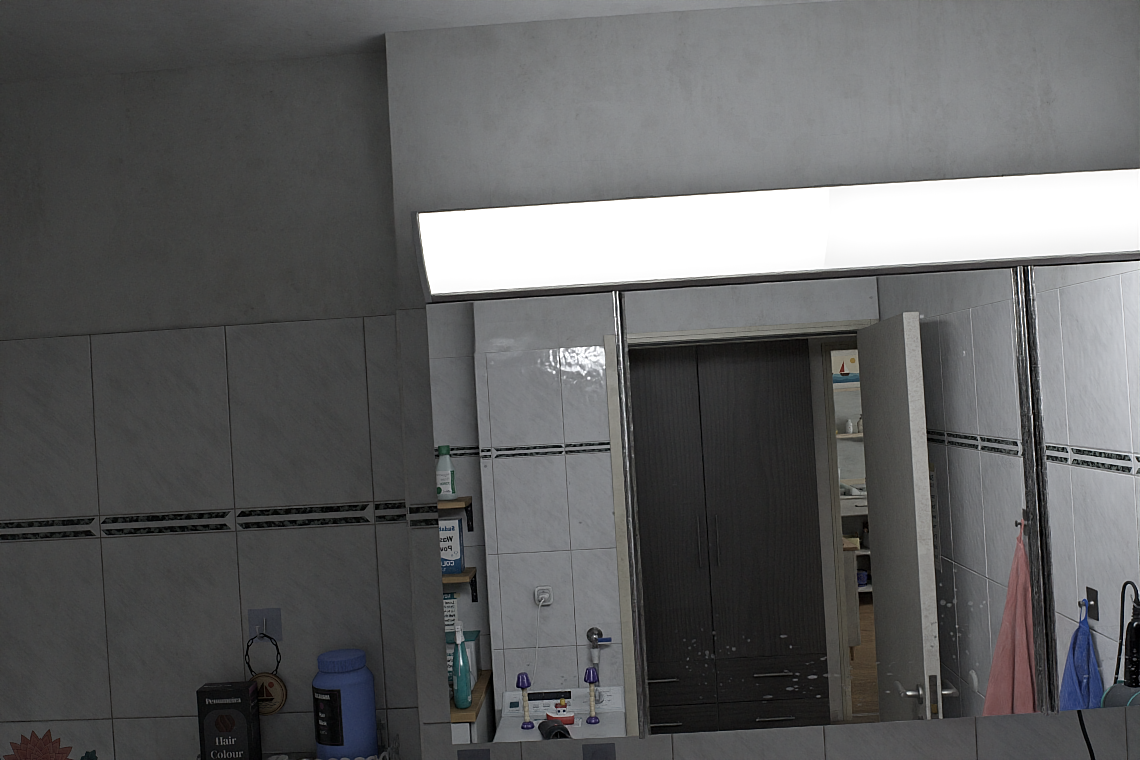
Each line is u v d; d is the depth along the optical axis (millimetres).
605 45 1668
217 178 1778
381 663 1746
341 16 1598
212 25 1597
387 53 1681
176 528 1762
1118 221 1423
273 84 1777
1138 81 1635
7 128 1794
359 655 1673
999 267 1475
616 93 1666
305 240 1771
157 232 1781
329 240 1769
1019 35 1643
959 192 1404
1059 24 1641
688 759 1636
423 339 1663
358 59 1773
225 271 1775
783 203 1413
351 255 1767
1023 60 1642
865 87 1651
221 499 1761
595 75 1667
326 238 1769
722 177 1657
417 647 1654
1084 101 1637
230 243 1775
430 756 1651
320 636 1750
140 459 1767
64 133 1790
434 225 1430
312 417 1757
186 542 1762
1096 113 1636
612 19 1668
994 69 1644
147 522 1765
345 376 1756
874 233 1433
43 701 1767
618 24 1667
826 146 1652
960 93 1645
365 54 1772
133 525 1766
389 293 1764
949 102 1646
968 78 1645
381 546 1749
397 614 1746
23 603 1771
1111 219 1421
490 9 1609
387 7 1574
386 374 1754
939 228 1429
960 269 1473
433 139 1675
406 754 1741
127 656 1762
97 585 1766
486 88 1674
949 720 1622
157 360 1769
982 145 1642
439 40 1678
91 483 1770
